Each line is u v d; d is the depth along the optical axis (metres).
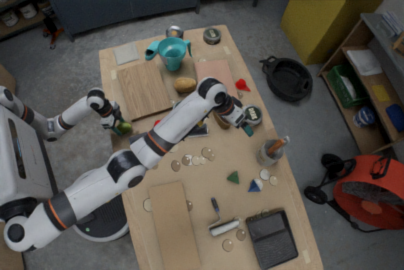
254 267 0.868
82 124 2.014
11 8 2.154
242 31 2.401
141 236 0.906
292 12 2.117
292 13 2.124
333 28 1.736
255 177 0.989
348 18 1.627
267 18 2.491
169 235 0.893
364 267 1.620
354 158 1.472
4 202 0.477
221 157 1.016
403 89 1.555
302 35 2.104
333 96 2.159
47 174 0.678
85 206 0.547
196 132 1.033
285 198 0.960
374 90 1.609
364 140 1.901
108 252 1.674
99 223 1.501
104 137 1.977
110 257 1.662
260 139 1.046
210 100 0.586
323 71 2.133
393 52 1.261
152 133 0.602
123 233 1.503
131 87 1.100
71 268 1.619
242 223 0.927
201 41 1.228
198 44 1.220
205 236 0.909
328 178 1.883
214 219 0.932
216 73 1.129
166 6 2.267
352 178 1.356
